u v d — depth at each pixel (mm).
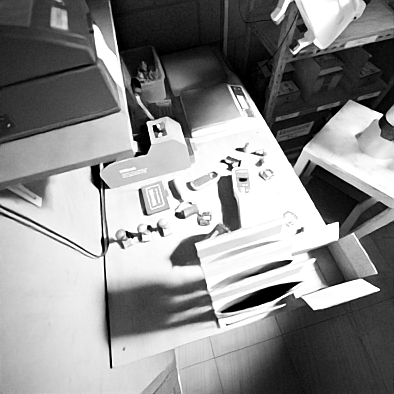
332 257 624
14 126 325
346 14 426
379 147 826
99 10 555
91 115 355
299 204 711
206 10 1044
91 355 487
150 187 753
